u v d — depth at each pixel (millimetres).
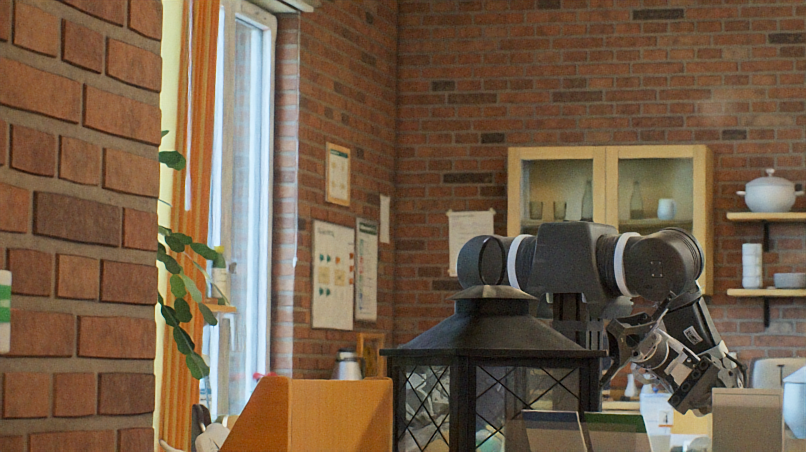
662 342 3428
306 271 9465
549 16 10785
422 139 10875
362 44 10341
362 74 10336
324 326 9666
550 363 2988
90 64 2521
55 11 2438
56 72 2439
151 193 2700
